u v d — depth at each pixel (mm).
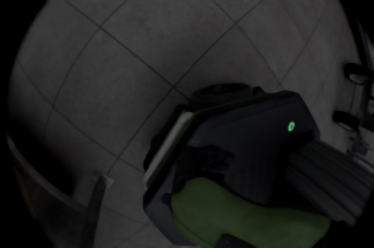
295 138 278
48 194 204
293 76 536
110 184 458
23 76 225
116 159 439
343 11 541
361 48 751
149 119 431
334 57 609
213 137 213
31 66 235
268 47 461
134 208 527
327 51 570
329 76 633
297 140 274
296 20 453
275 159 277
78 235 271
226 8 377
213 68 435
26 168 167
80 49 301
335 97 723
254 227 55
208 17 376
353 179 128
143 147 454
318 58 558
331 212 138
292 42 483
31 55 219
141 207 535
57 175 381
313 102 636
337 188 136
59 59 282
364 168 126
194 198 75
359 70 508
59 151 364
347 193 115
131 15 316
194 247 797
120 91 381
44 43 234
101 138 404
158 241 663
